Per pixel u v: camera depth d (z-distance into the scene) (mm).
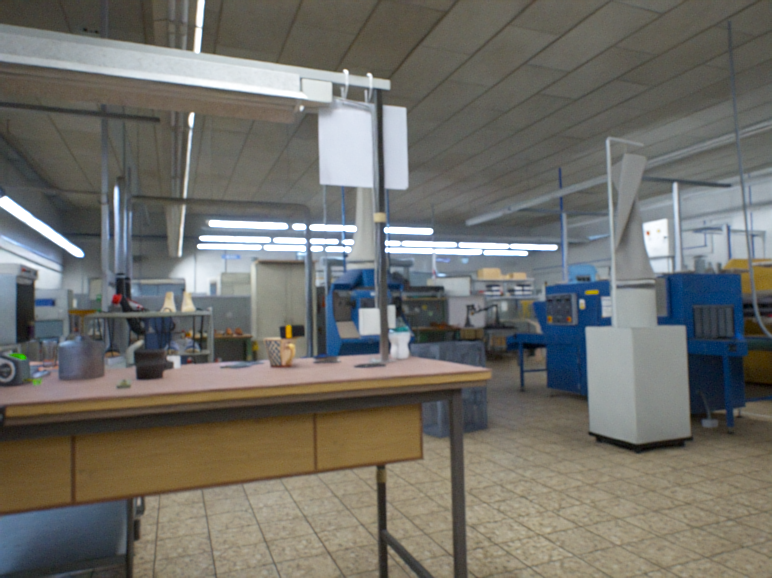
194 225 13310
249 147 8167
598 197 12490
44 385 1480
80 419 1230
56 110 3974
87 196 11127
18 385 1495
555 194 8143
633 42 5237
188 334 7494
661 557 2397
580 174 10316
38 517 2353
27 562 1913
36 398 1230
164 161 5078
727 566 2299
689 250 11784
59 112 3981
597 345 4439
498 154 8874
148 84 1667
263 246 13296
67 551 1997
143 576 2340
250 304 8349
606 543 2554
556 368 6753
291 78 1822
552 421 5375
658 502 3073
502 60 5547
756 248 10429
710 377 5176
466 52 5355
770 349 4777
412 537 2677
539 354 11615
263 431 1444
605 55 5488
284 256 14087
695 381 5102
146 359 1543
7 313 5961
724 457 3950
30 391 1358
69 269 12278
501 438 4711
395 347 2047
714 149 8887
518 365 10913
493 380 8675
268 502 3234
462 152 8709
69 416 1221
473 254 16168
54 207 11462
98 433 1302
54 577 2351
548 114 7110
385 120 2014
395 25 4821
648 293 4291
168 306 3938
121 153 7173
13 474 1235
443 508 3063
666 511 2935
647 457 4000
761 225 10337
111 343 3687
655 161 6449
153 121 4214
